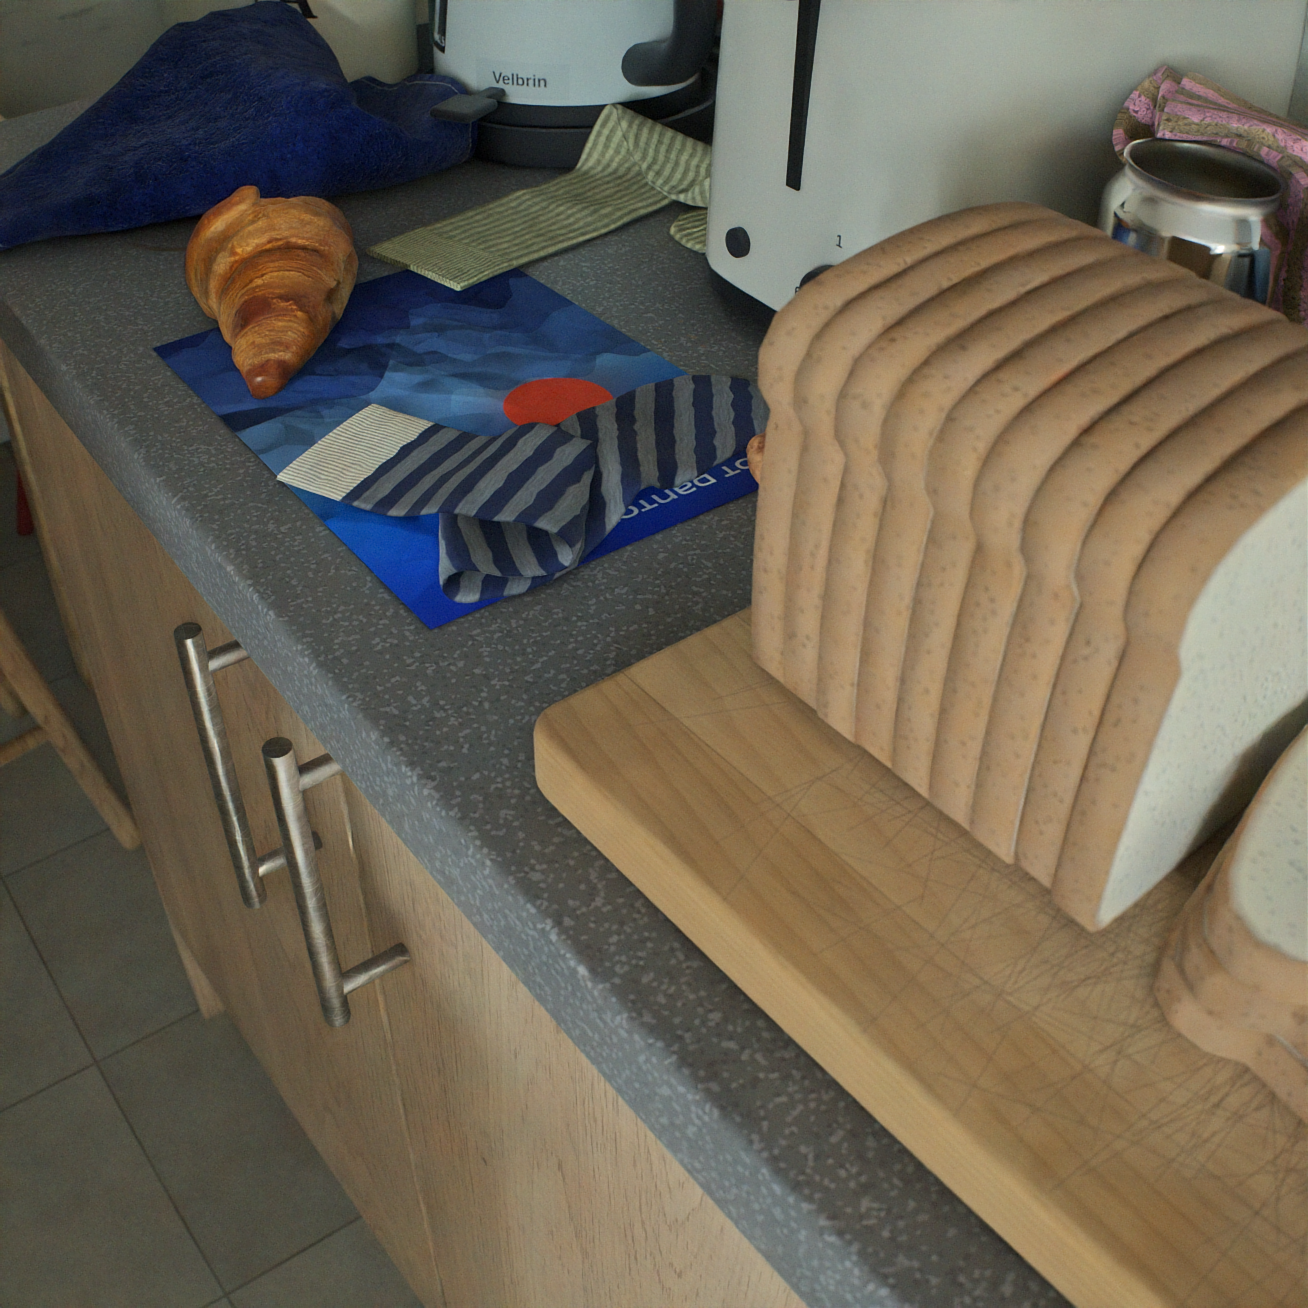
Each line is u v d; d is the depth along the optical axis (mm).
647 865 344
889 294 307
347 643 428
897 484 301
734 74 542
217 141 673
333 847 650
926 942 317
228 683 697
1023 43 456
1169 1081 288
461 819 373
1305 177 427
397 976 649
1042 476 269
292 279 539
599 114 732
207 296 558
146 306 607
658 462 498
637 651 429
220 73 691
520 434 494
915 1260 279
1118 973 310
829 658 348
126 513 748
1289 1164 271
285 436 519
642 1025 324
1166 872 330
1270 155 438
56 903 1491
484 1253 752
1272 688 309
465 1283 836
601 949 341
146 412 535
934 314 299
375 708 406
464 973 557
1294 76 566
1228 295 314
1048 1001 304
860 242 518
